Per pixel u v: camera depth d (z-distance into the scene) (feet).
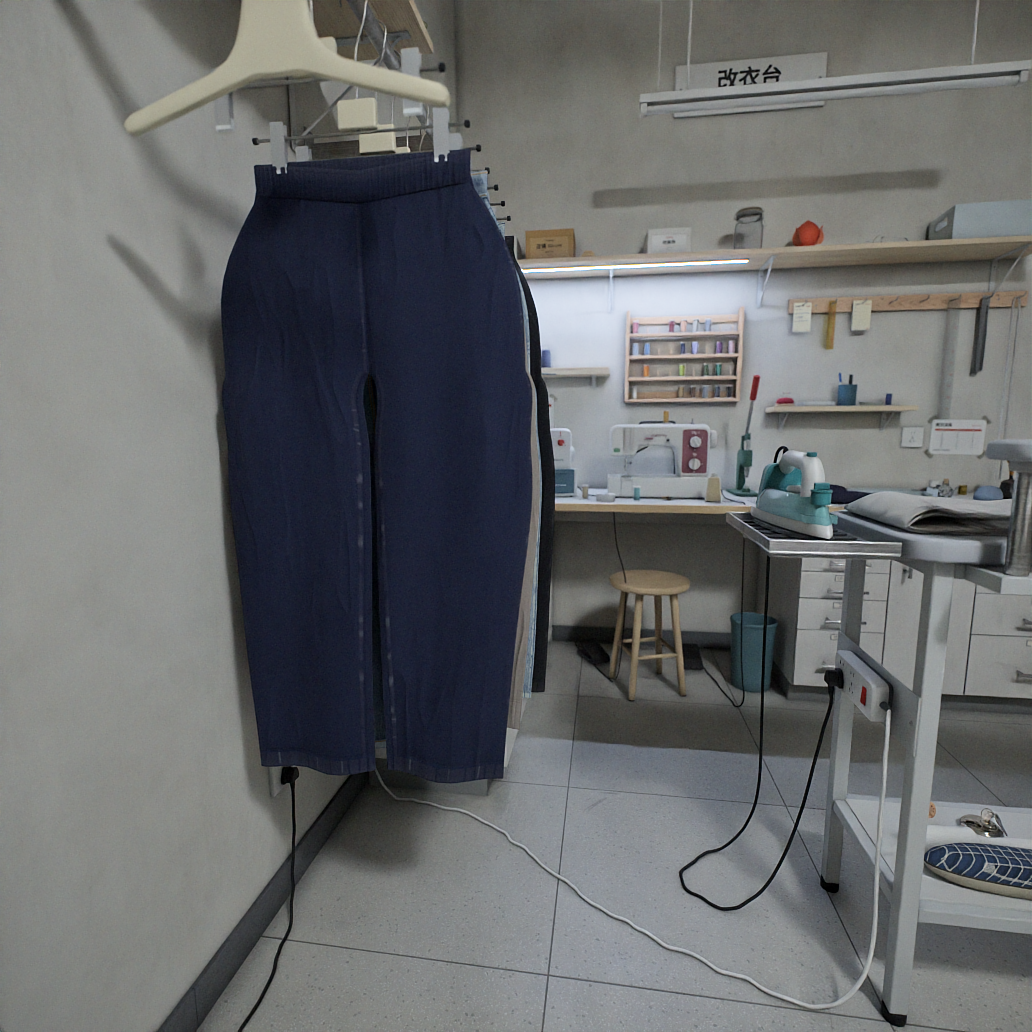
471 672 3.142
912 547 2.949
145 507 2.892
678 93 6.625
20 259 2.255
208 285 3.317
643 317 8.541
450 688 3.187
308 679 3.318
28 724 2.321
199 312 3.248
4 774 2.231
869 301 7.975
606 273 8.425
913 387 8.164
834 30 7.705
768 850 4.698
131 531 2.809
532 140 8.455
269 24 2.143
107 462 2.667
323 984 3.565
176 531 3.105
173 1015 3.113
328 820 4.841
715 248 8.293
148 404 2.899
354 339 3.037
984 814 3.795
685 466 7.641
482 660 3.138
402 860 4.599
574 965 3.688
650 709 7.100
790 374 8.379
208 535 3.356
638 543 9.048
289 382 3.106
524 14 8.236
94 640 2.616
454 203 2.860
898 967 3.262
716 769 5.831
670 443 7.636
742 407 8.539
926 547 2.900
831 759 4.201
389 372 2.998
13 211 2.226
